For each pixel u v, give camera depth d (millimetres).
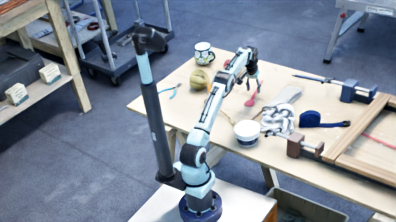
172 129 1981
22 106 3078
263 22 4050
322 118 1837
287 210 2490
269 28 3960
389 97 1771
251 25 4046
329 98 1919
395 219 1460
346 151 1686
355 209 2459
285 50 3673
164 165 1630
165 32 3868
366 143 1699
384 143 1677
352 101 1882
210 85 2011
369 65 3355
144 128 3243
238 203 1804
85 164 3066
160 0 4707
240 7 4321
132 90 3609
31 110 3632
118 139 3201
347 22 3371
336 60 3465
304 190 2608
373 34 3638
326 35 3737
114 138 3215
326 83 1995
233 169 2816
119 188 2854
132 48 3781
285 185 2657
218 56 2290
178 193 1892
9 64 3212
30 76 3236
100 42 3558
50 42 3917
